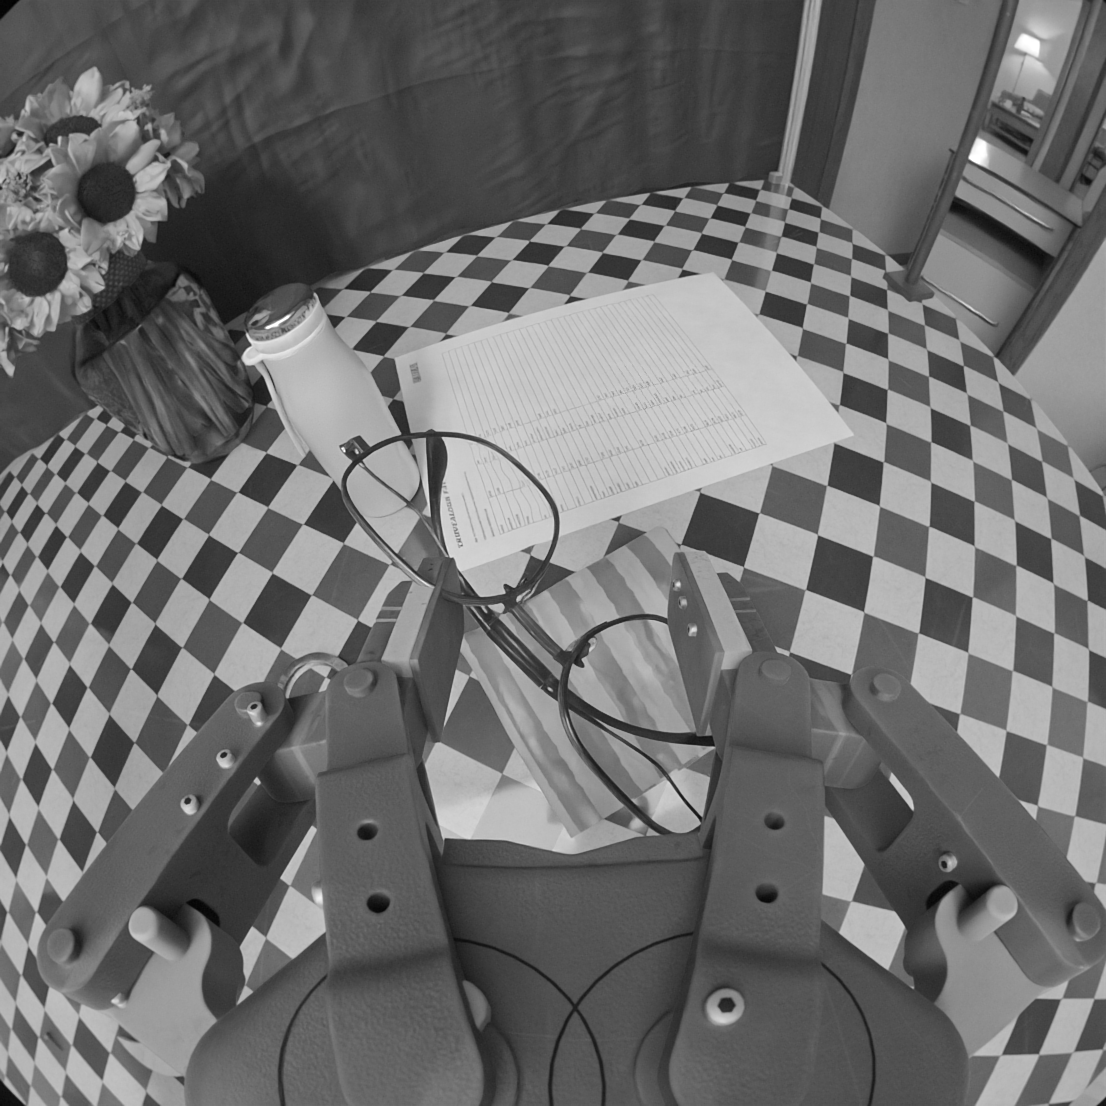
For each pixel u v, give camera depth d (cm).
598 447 47.1
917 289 55.4
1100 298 64.0
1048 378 87.4
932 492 42.3
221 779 5.8
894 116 123.6
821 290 56.9
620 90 53.9
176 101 34.4
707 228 64.6
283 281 62.9
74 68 23.4
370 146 51.2
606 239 64.0
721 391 49.3
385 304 61.0
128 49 25.7
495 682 35.3
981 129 362.2
